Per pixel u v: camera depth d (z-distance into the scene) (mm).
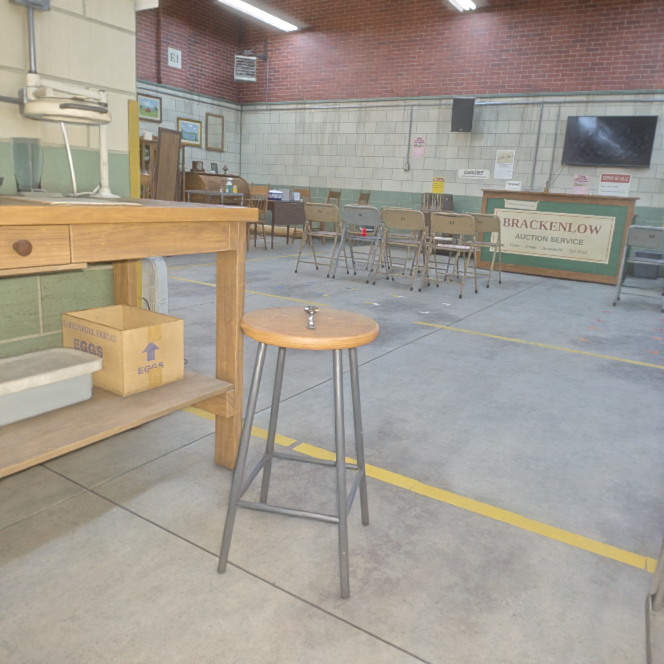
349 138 10524
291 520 1595
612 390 2918
